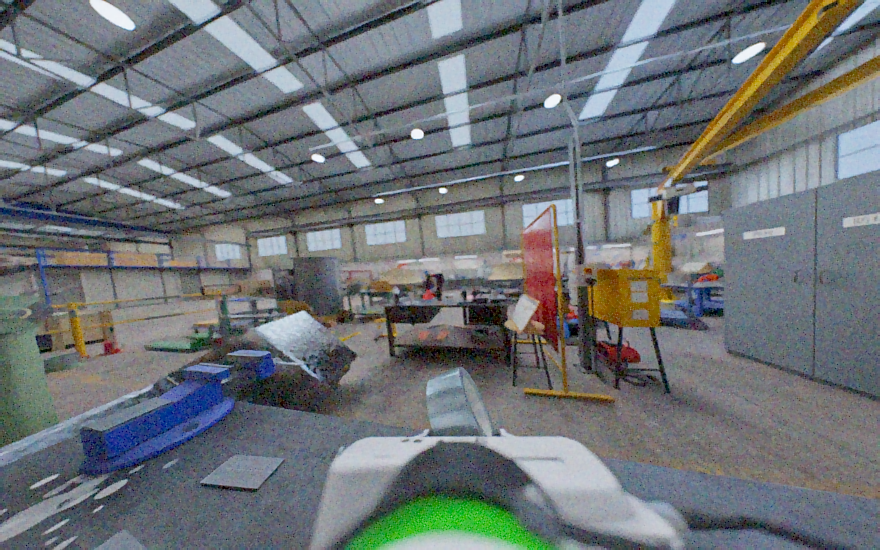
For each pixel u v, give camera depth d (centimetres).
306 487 25.0
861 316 103.7
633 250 869.7
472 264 1059.4
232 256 1502.7
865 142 501.0
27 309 87.1
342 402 127.1
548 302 139.4
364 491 10.2
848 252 105.8
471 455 8.2
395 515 5.1
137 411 32.7
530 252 173.8
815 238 115.8
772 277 134.0
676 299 350.5
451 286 924.6
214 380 39.2
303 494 24.2
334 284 349.2
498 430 18.9
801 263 121.5
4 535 21.7
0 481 28.1
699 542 18.2
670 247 352.2
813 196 115.2
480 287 832.2
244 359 47.7
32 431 90.0
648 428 94.4
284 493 24.4
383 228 1175.9
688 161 248.1
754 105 153.1
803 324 122.7
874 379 101.6
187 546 19.9
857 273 103.8
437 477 5.8
